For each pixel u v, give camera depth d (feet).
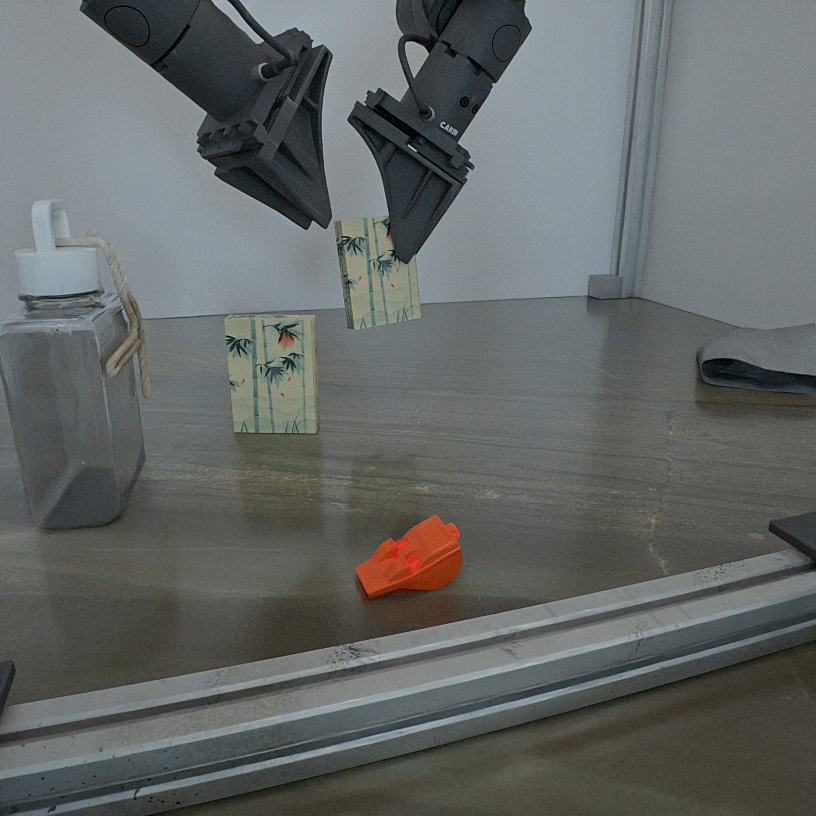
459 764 0.720
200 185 2.795
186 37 1.250
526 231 3.331
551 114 3.164
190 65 1.288
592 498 1.328
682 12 2.977
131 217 2.753
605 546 1.155
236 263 2.951
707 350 2.118
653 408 1.845
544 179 3.267
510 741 0.751
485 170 3.159
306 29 2.714
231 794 0.670
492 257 3.322
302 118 1.489
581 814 0.660
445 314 3.047
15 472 1.414
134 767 0.622
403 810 0.665
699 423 1.735
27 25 2.408
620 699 0.812
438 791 0.687
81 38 2.478
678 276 3.220
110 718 0.662
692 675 0.840
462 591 1.029
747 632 0.871
